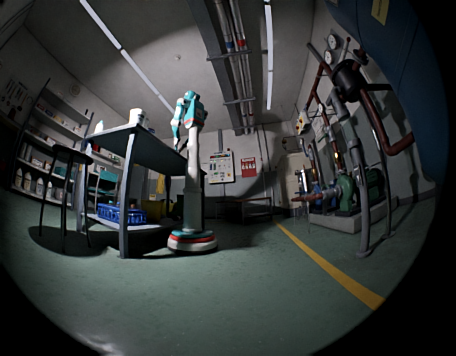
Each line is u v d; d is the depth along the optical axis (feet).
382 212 1.442
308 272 1.158
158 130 14.363
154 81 8.603
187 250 2.713
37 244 0.779
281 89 9.179
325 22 3.683
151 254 2.460
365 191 1.195
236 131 12.926
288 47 6.222
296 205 7.316
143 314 0.575
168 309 0.750
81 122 7.453
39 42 3.693
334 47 2.092
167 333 0.371
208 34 5.248
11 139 2.726
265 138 12.545
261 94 9.764
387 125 2.033
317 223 3.712
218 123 13.310
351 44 2.792
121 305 0.608
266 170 11.574
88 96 8.408
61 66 5.901
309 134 4.494
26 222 1.102
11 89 2.505
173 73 8.131
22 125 3.480
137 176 14.292
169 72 8.043
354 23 0.905
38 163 3.850
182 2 4.475
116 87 8.716
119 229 2.204
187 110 4.980
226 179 11.642
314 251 1.796
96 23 4.489
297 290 0.841
